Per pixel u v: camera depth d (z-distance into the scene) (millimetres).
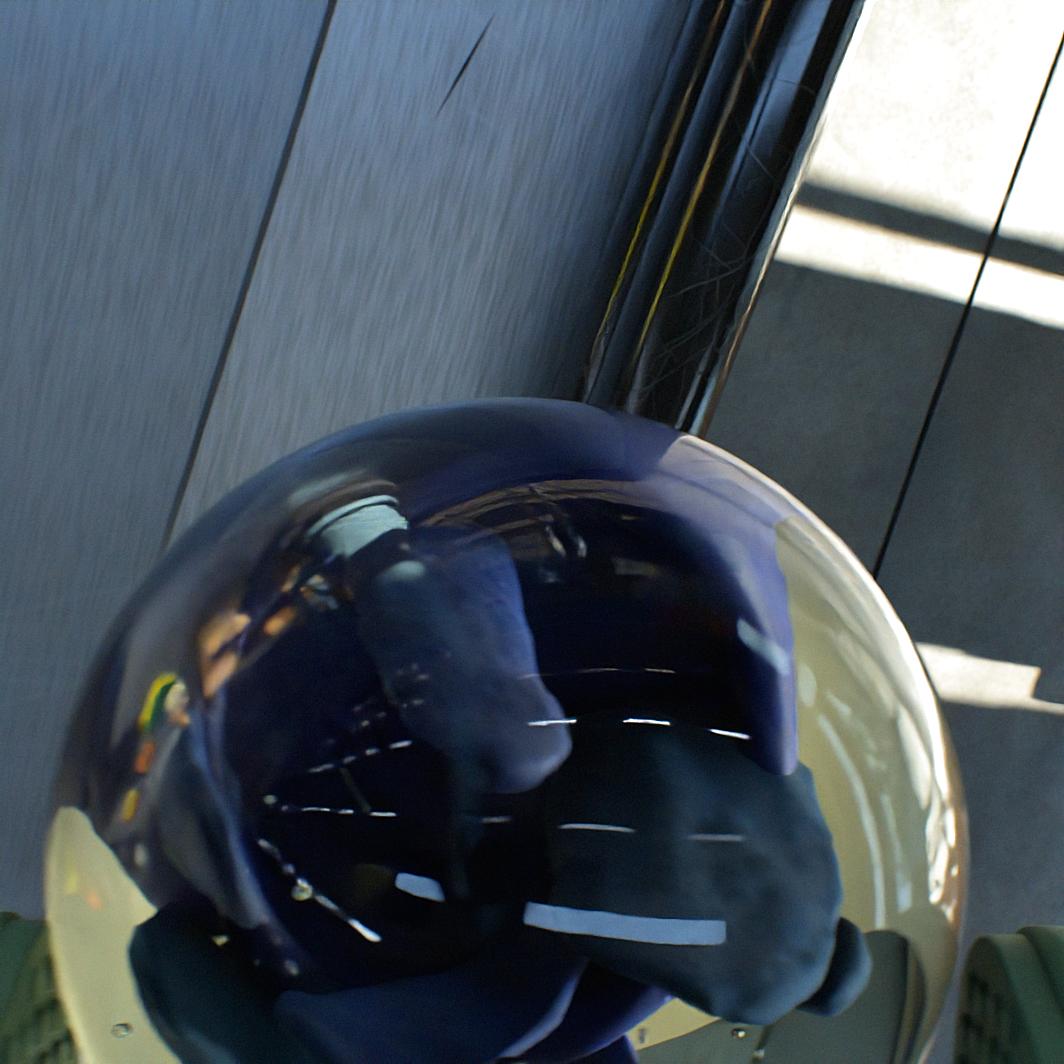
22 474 488
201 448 517
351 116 500
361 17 492
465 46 504
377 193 509
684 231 502
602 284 533
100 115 464
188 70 467
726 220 498
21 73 454
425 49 501
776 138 493
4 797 517
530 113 517
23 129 458
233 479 523
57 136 462
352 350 523
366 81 498
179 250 482
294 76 477
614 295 530
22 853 525
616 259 530
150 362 489
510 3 505
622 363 513
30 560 496
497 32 506
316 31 475
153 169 473
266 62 474
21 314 473
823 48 489
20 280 470
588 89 521
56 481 491
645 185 524
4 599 498
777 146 494
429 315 527
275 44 473
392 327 524
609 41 519
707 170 498
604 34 517
